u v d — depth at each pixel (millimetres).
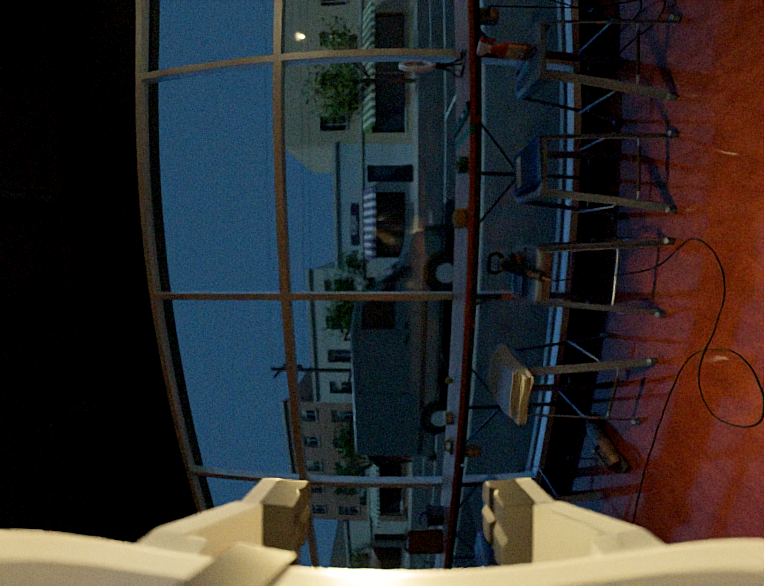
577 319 2002
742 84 899
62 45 1686
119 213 1911
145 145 1868
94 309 2047
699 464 1079
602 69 1660
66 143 1816
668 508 1203
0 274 1490
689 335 1185
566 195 1312
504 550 62
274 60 1733
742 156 921
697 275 1146
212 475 2312
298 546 67
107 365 2133
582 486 1910
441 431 6422
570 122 1812
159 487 2350
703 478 1054
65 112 1774
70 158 1836
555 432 2176
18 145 1569
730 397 978
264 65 1774
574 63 1702
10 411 1516
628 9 1370
